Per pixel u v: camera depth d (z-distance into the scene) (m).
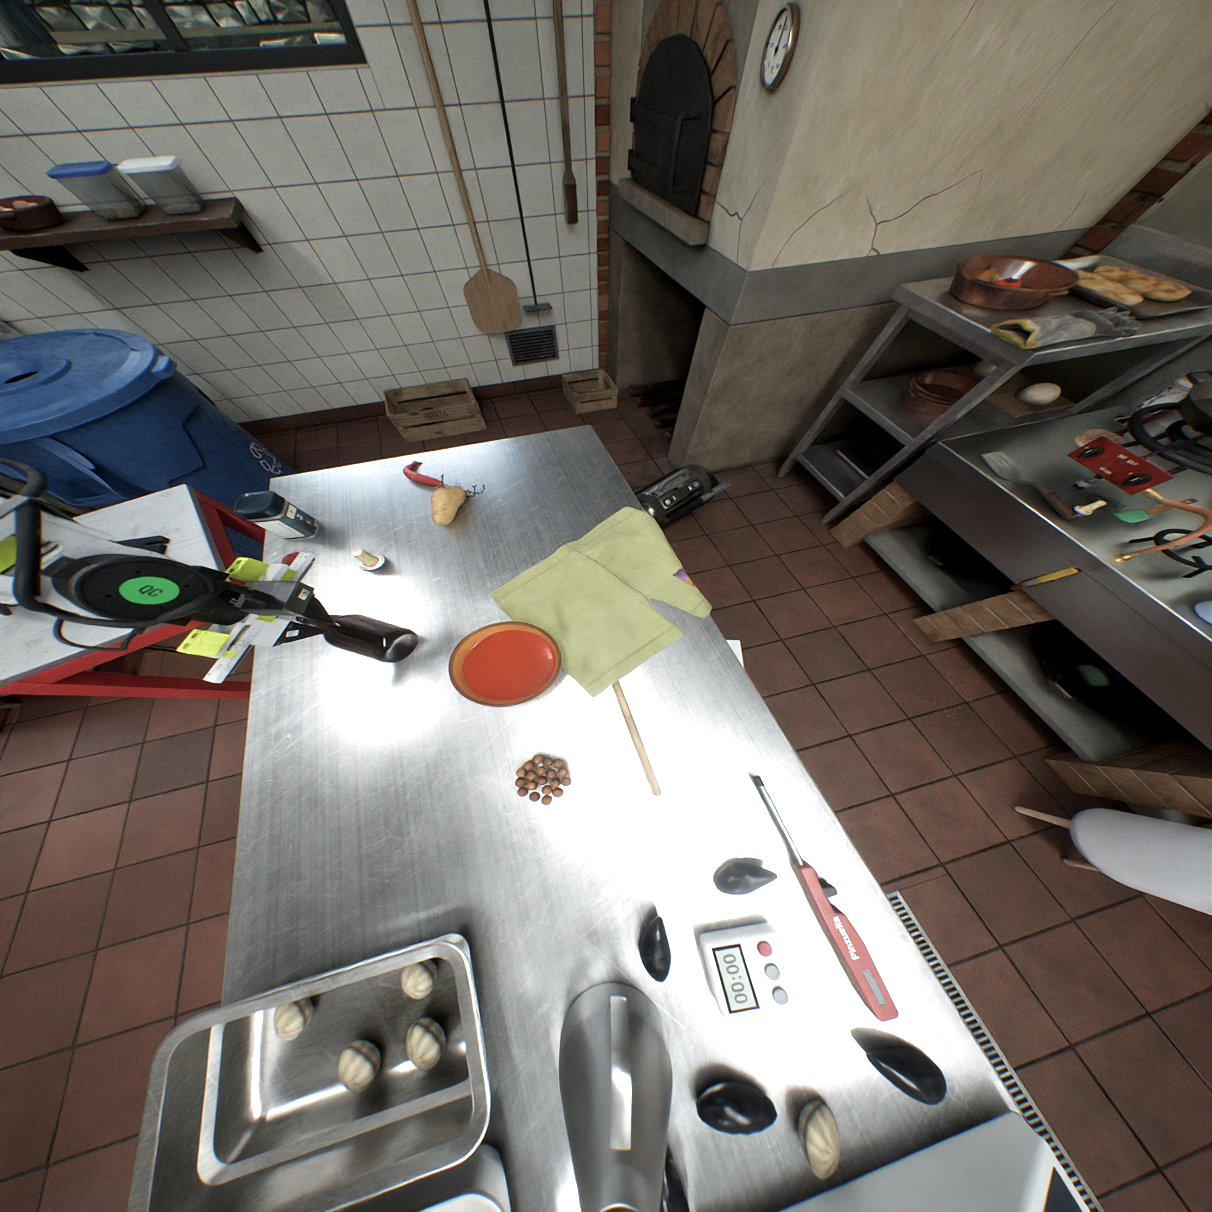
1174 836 0.807
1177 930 0.960
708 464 1.803
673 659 0.495
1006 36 0.682
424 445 2.028
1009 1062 0.850
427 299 1.670
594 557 0.558
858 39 0.643
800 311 1.124
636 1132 0.234
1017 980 0.918
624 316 1.813
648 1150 0.229
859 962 0.328
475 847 0.391
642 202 1.204
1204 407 0.859
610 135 1.317
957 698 1.274
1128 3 0.680
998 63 0.714
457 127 1.224
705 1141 0.290
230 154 1.165
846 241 0.961
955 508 1.118
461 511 0.640
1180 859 0.775
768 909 0.361
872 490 1.530
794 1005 0.314
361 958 0.348
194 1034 0.293
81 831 1.117
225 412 1.934
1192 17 0.718
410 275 1.571
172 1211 0.250
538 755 0.407
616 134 1.282
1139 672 0.877
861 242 0.973
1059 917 0.977
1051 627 1.271
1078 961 0.934
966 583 1.368
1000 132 0.819
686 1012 0.326
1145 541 0.883
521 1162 0.286
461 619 0.531
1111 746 1.076
